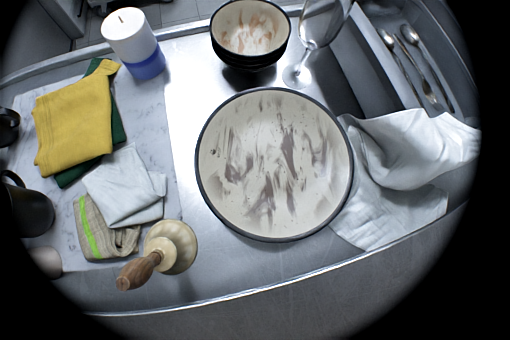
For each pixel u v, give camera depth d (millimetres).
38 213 269
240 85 404
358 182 281
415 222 309
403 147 272
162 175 333
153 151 358
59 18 1356
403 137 245
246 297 239
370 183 322
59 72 422
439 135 227
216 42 328
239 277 291
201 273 293
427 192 321
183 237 293
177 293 283
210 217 322
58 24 1396
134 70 379
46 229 287
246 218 279
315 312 231
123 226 290
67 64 429
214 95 397
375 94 330
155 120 378
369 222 313
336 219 315
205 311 233
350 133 323
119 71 417
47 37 1256
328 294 238
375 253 254
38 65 412
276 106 342
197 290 285
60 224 313
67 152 318
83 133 325
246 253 303
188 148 361
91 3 1455
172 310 233
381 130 273
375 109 340
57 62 416
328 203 282
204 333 223
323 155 316
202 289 285
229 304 237
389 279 240
